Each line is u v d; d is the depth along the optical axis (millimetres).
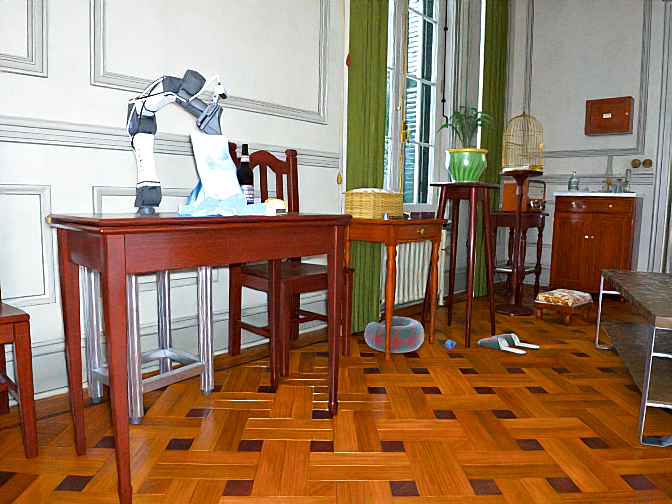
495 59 3683
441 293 3640
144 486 1264
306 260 2813
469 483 1314
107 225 1056
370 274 2818
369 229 2362
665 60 3717
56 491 1220
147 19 1990
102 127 1885
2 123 1625
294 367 2227
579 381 2090
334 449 1492
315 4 2676
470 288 2572
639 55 3870
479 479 1334
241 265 2325
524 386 2033
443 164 3902
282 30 2524
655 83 3807
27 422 1350
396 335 2407
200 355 1870
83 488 1242
